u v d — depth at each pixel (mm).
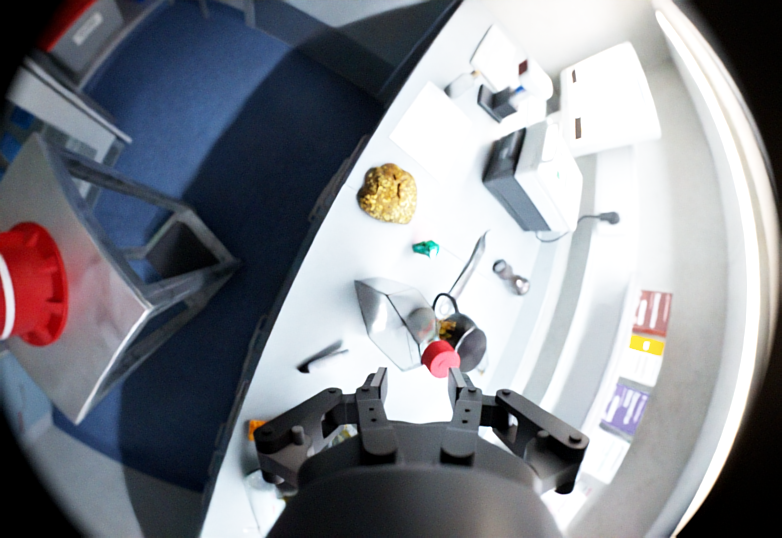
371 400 98
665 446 154
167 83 815
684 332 213
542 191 406
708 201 208
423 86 436
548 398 388
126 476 595
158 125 834
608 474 190
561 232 573
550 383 437
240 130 1033
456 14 479
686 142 260
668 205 305
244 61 985
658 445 167
